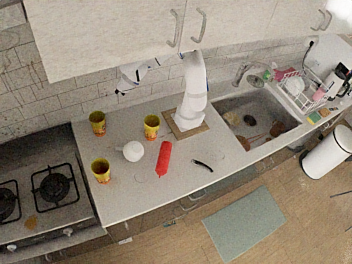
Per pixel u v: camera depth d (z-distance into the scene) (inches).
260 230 64.03
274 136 54.51
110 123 46.38
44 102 38.78
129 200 36.70
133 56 23.27
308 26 30.27
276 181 74.87
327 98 50.64
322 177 75.26
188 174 39.83
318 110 50.68
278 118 56.01
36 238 34.83
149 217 45.58
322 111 50.39
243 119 60.90
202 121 46.86
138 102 49.36
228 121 54.66
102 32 19.51
